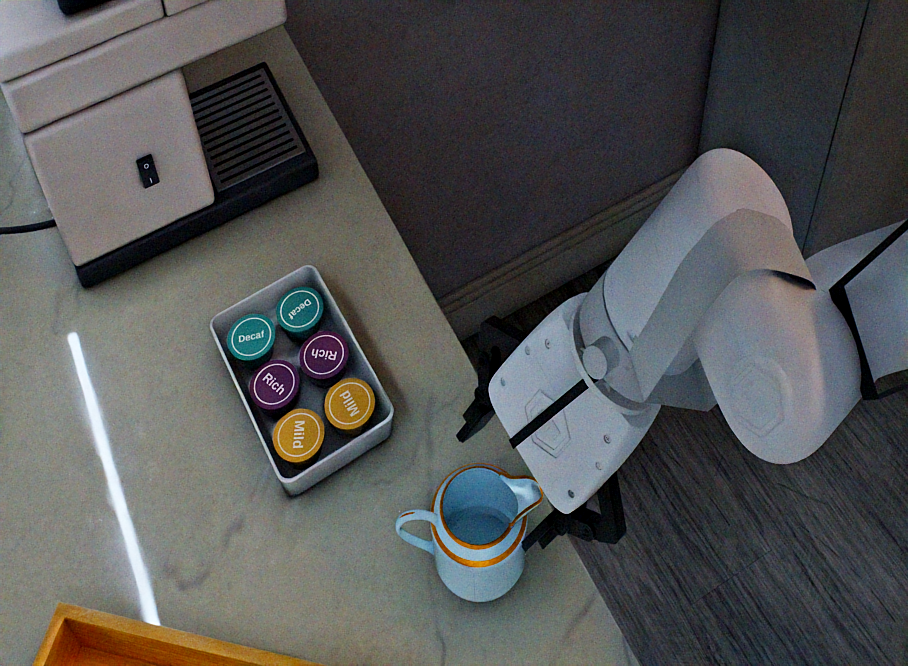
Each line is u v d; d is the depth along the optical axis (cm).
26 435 95.9
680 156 221.0
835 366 53.6
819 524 188.6
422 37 165.6
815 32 175.9
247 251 107.5
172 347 100.8
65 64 89.8
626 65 194.9
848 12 167.1
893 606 179.2
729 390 55.9
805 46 179.4
